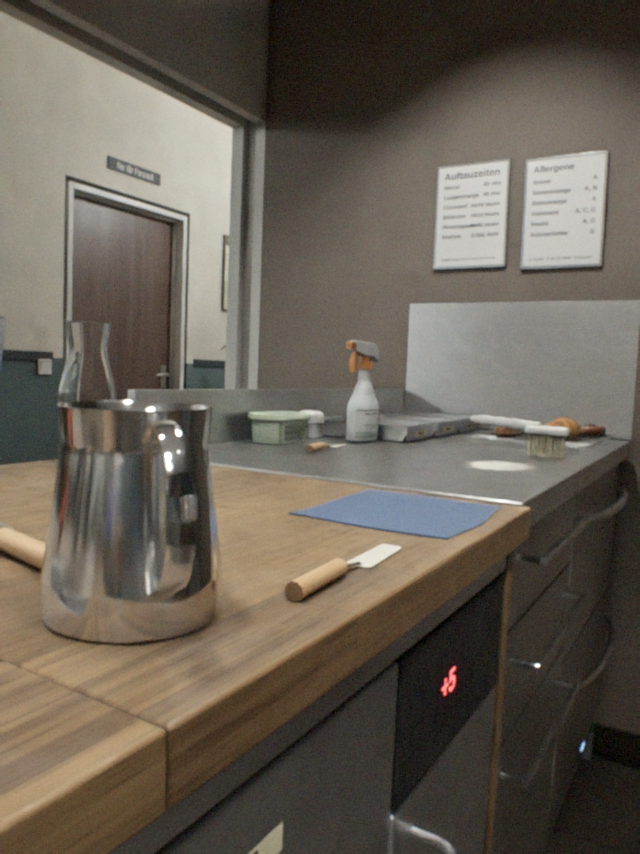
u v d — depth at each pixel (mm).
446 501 823
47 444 3644
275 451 1280
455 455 1325
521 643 985
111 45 1905
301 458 1192
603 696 1899
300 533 639
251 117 2349
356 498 821
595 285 1854
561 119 1874
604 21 1799
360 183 2210
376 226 2188
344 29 2208
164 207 4302
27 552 494
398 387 2180
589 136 1839
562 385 1914
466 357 2056
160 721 289
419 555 576
